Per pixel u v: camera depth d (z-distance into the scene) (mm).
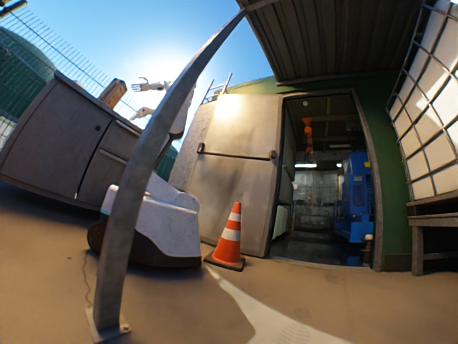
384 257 584
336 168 4524
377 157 970
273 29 1220
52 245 227
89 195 620
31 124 317
